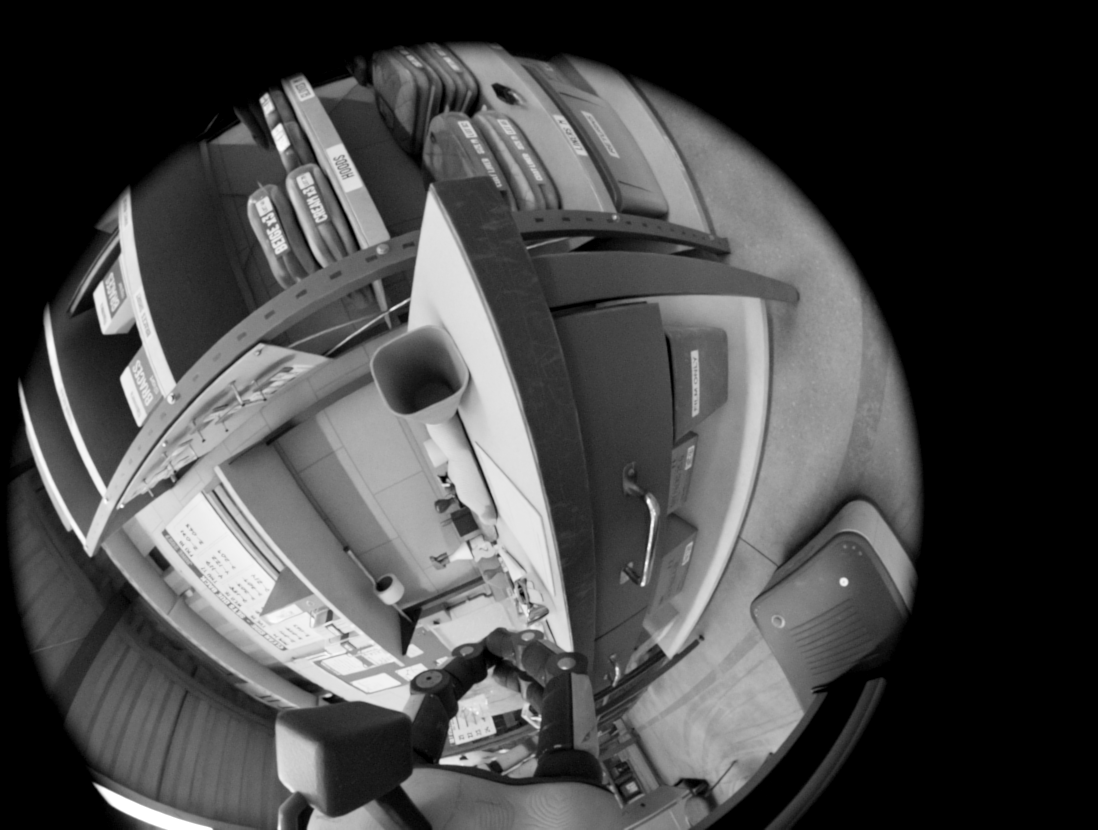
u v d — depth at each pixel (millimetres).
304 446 756
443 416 226
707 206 190
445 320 156
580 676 99
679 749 1272
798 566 284
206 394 248
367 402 747
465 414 268
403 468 876
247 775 1037
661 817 723
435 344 186
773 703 413
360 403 743
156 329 159
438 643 1364
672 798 844
